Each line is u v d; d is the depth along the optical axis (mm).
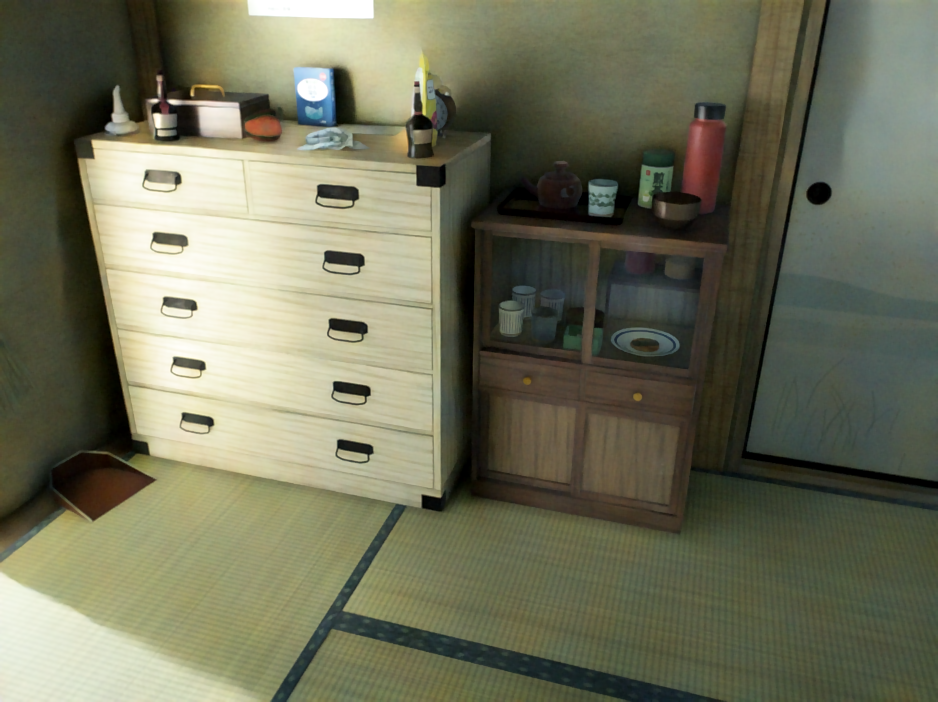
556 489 2136
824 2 1783
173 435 2309
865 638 1742
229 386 2172
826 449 2292
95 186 2033
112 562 1945
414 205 1798
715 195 1924
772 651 1706
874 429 2227
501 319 2073
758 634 1750
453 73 2091
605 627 1765
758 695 1602
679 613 1806
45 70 2032
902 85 1873
